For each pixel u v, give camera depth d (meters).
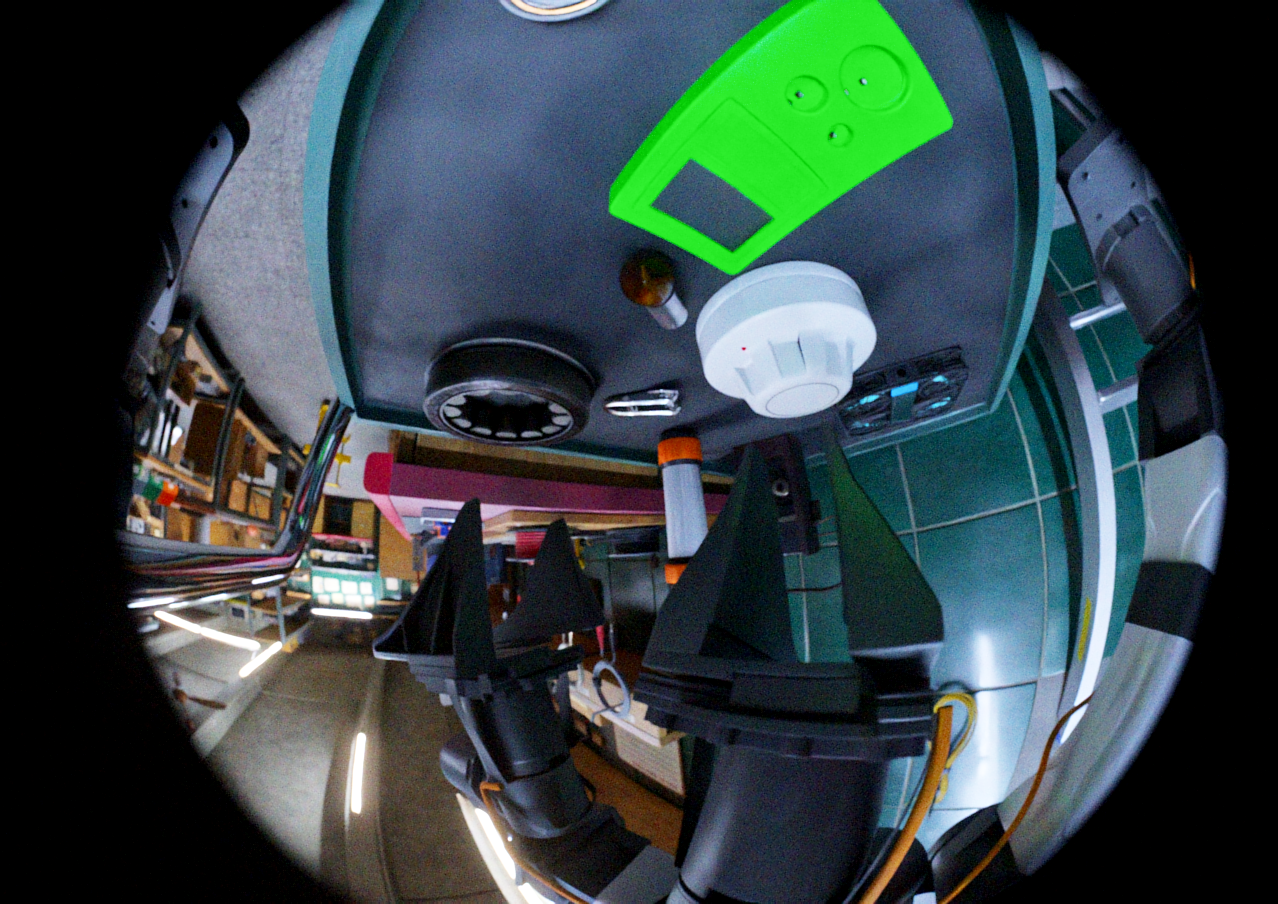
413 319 0.130
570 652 0.168
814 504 0.370
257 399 1.033
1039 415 0.255
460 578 0.130
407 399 0.205
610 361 0.201
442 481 0.277
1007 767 0.139
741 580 0.094
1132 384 0.079
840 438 0.415
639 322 0.167
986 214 0.075
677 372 0.222
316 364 1.024
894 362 0.217
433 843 0.639
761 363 0.145
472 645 0.105
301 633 1.575
